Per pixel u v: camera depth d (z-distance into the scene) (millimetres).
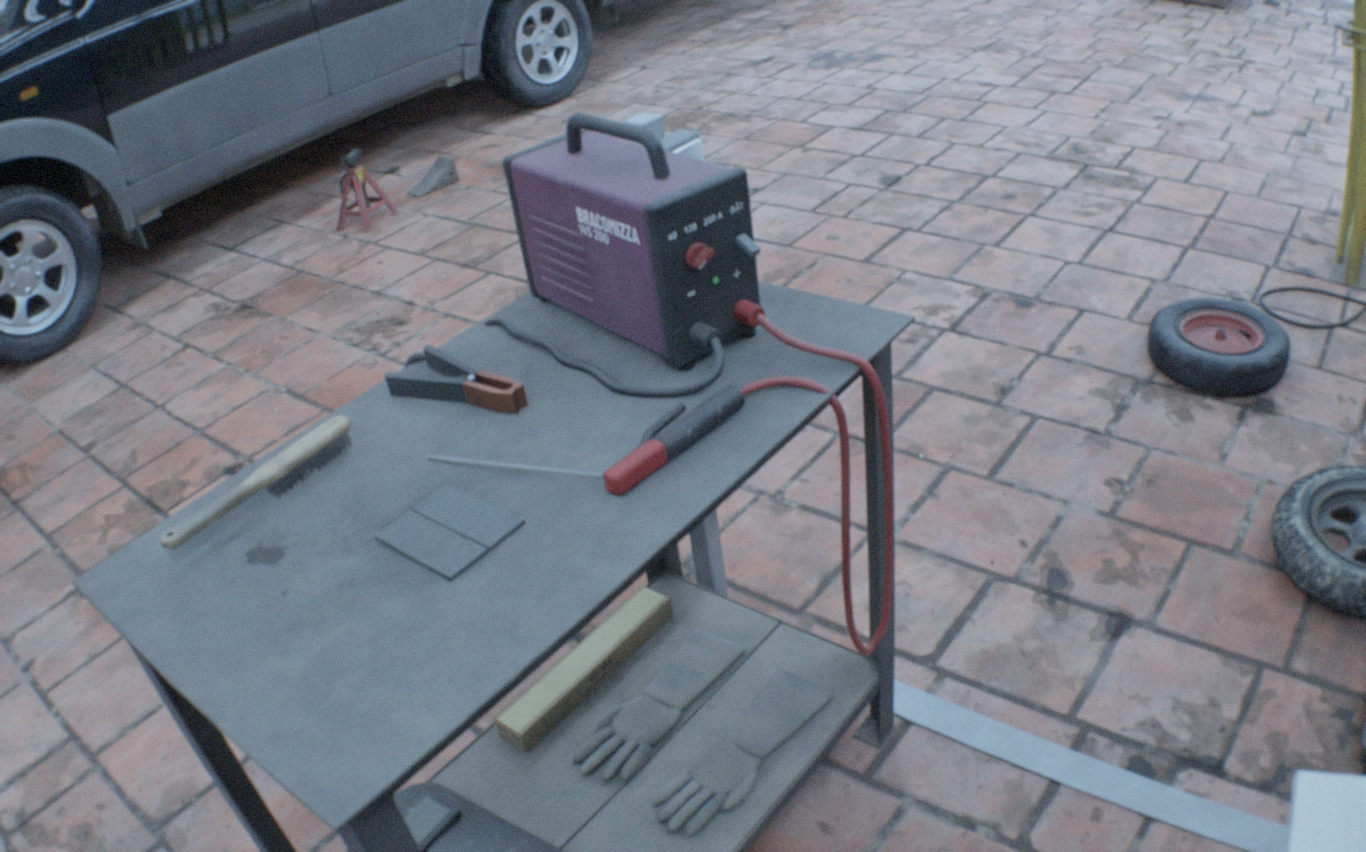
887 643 1592
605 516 1051
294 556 1055
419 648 921
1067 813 1517
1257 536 1962
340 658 920
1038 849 1474
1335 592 1706
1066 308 2837
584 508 1067
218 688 899
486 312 3262
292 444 1243
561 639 917
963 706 1742
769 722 1551
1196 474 2160
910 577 2035
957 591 1982
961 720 1710
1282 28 5330
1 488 2758
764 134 4361
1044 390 2515
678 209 1169
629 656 1729
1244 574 1881
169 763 1821
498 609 954
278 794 1744
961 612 1936
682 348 1247
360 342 3206
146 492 2640
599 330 1384
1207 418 2323
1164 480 2161
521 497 1096
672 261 1189
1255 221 3174
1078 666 1772
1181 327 2526
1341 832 572
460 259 3647
